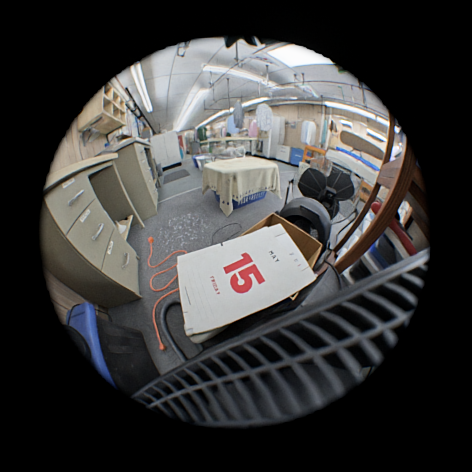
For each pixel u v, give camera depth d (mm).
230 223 924
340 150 1218
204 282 307
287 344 72
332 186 576
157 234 850
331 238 777
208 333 266
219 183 818
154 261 660
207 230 872
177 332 365
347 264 205
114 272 309
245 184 856
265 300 258
